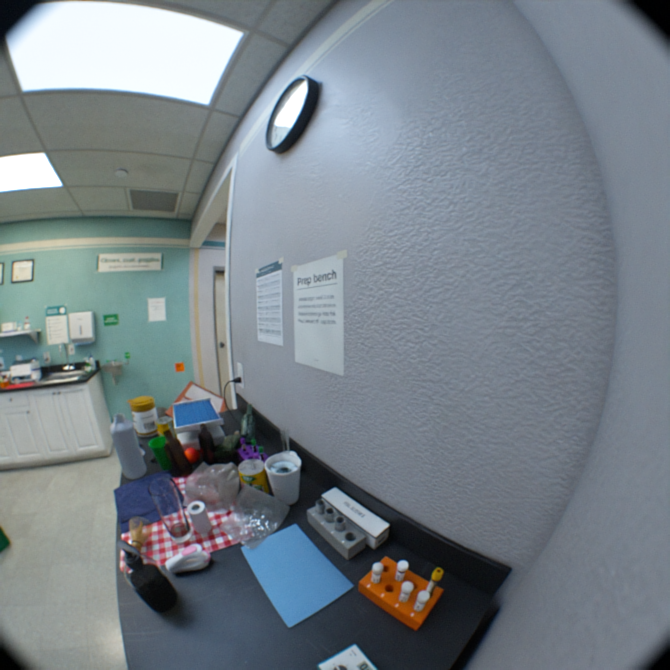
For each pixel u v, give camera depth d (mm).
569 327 212
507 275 268
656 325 76
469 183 283
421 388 393
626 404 115
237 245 1066
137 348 2333
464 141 269
